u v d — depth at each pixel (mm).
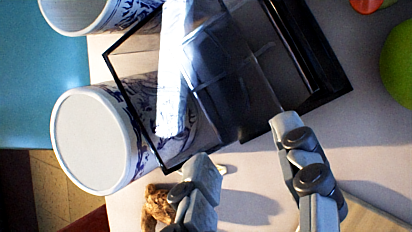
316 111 317
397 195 299
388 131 291
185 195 140
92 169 298
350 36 287
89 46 422
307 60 258
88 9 329
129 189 449
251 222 377
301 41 259
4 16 617
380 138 295
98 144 287
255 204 370
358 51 287
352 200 309
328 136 317
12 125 661
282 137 135
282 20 259
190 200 136
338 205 105
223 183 381
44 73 721
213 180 159
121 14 267
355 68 292
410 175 289
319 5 292
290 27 258
